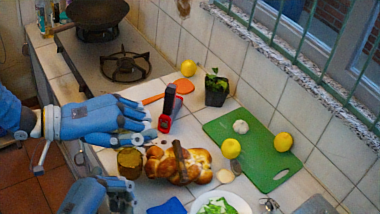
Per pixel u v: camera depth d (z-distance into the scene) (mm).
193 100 1272
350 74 963
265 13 1177
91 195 625
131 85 1350
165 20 1571
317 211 955
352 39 906
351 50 923
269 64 1104
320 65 1047
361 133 847
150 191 956
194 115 1214
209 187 994
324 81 963
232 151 1021
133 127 764
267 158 1093
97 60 1443
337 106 915
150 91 1276
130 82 1356
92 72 1379
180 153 962
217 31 1277
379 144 819
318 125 1002
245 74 1225
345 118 883
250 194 992
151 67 1450
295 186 1032
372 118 899
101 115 741
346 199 976
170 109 1070
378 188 853
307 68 1002
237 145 1028
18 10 1684
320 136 1008
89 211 609
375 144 817
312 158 1065
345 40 930
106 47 1524
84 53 1470
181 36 1501
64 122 731
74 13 1552
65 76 1484
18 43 1828
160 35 1658
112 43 1554
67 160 1805
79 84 1411
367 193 894
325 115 966
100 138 735
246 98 1265
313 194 1014
